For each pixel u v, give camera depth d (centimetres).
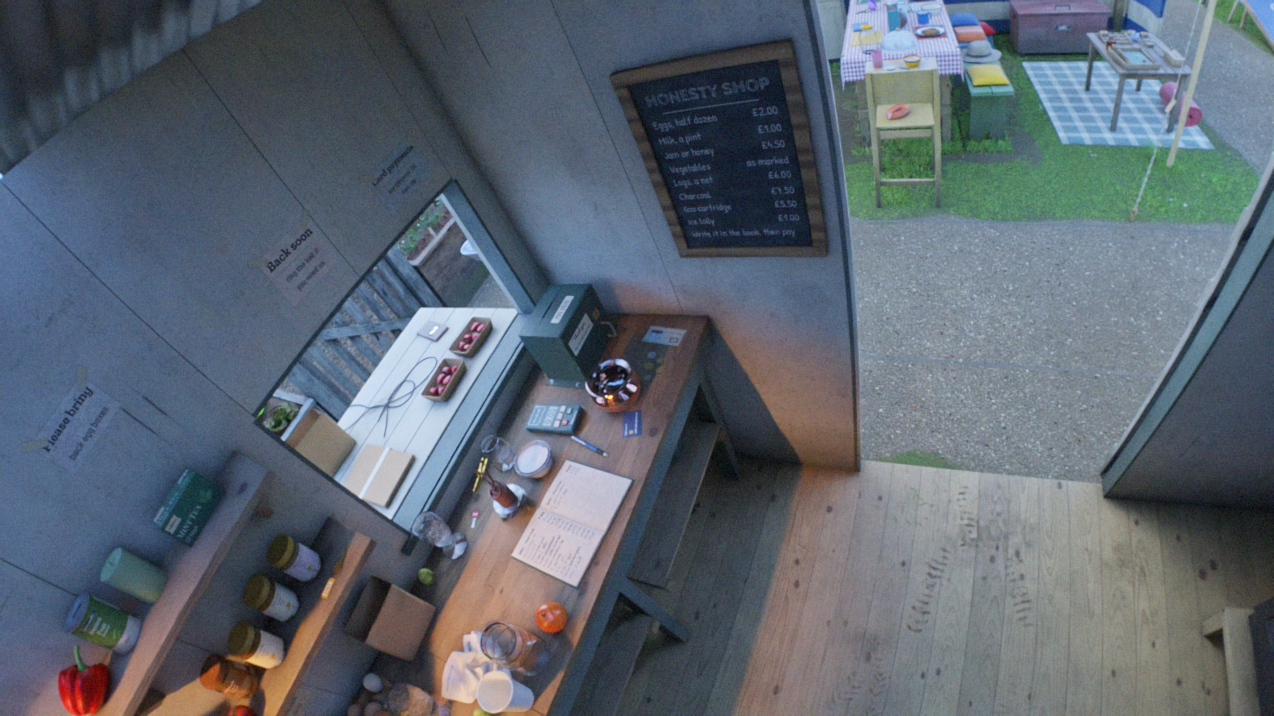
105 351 68.9
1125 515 143.5
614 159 128.0
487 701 96.5
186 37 80.3
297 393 413.2
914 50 274.4
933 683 140.1
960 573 159.4
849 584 173.6
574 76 112.3
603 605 118.3
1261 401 92.7
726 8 88.0
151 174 72.8
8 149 56.6
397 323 348.8
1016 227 249.6
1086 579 137.8
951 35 274.7
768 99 98.9
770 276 139.7
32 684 54.1
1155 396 120.5
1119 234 217.9
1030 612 140.4
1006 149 292.4
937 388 210.6
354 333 319.0
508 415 164.6
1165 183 224.2
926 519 177.2
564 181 140.0
